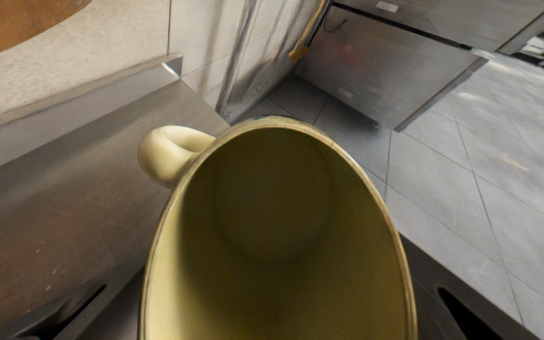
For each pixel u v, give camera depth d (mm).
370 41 1025
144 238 181
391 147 1060
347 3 1049
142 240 179
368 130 1138
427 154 1061
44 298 145
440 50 855
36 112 208
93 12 225
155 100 320
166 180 64
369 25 1008
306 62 1311
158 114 298
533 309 610
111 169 224
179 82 367
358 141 1056
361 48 1063
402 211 790
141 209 198
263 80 799
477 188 937
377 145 1055
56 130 236
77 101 237
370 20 999
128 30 271
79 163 224
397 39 946
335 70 1193
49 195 195
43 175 209
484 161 1087
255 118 87
